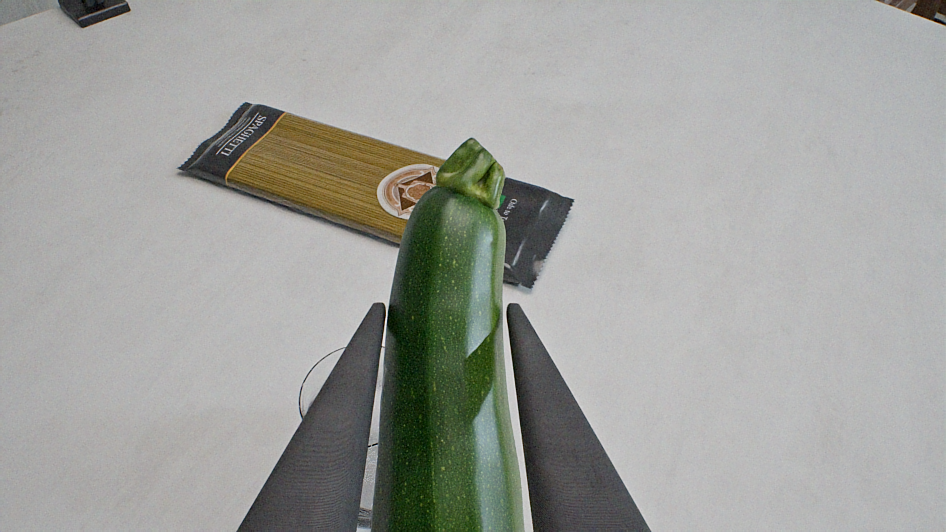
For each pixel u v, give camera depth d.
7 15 1.341
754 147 0.648
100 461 0.446
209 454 0.448
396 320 0.206
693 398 0.473
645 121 0.675
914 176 0.620
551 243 0.556
